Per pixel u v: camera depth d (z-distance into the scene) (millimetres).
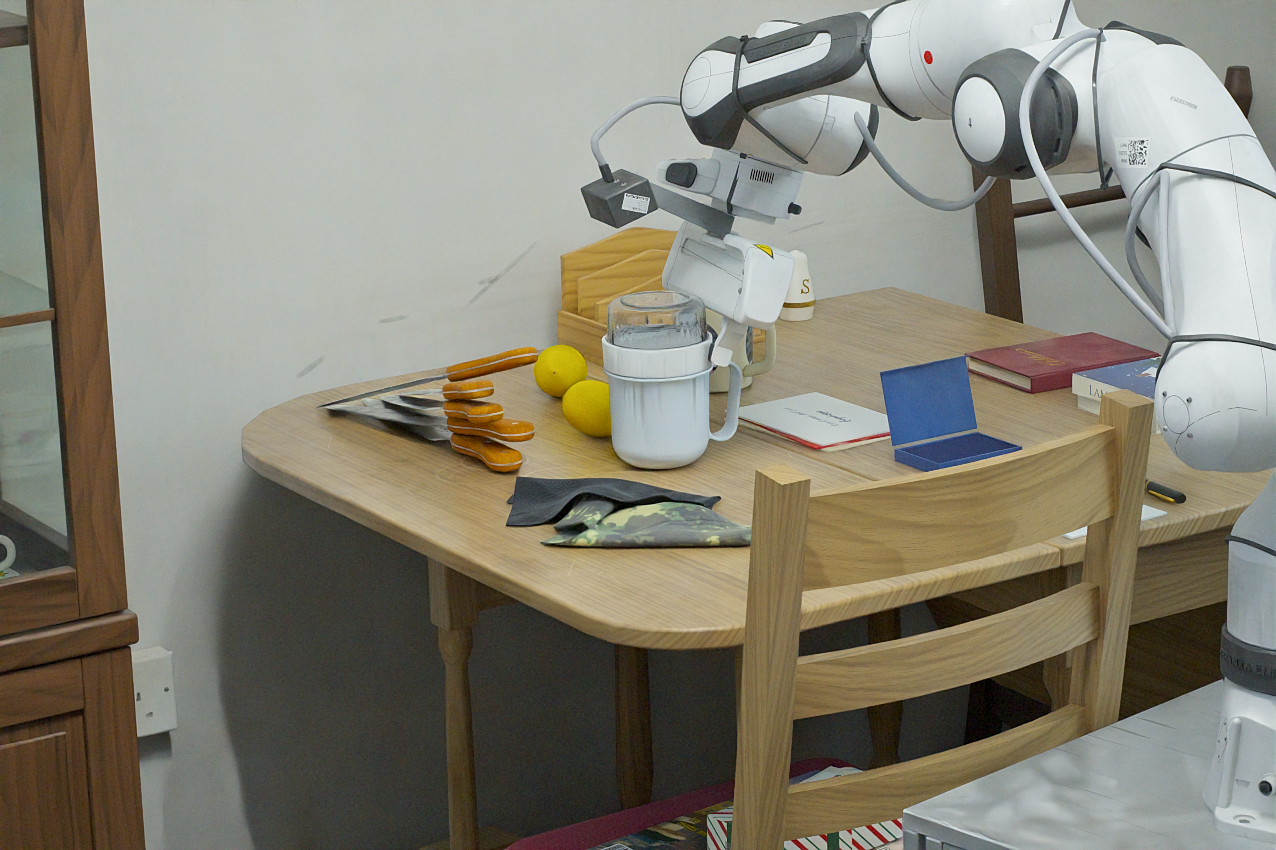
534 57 3507
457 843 3141
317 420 3291
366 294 3455
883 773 2623
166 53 3271
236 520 3426
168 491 3375
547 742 3706
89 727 2981
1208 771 2617
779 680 2525
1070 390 3318
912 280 3856
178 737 3442
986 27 2663
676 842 2889
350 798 3576
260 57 3329
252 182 3354
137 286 3307
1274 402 2386
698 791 3023
